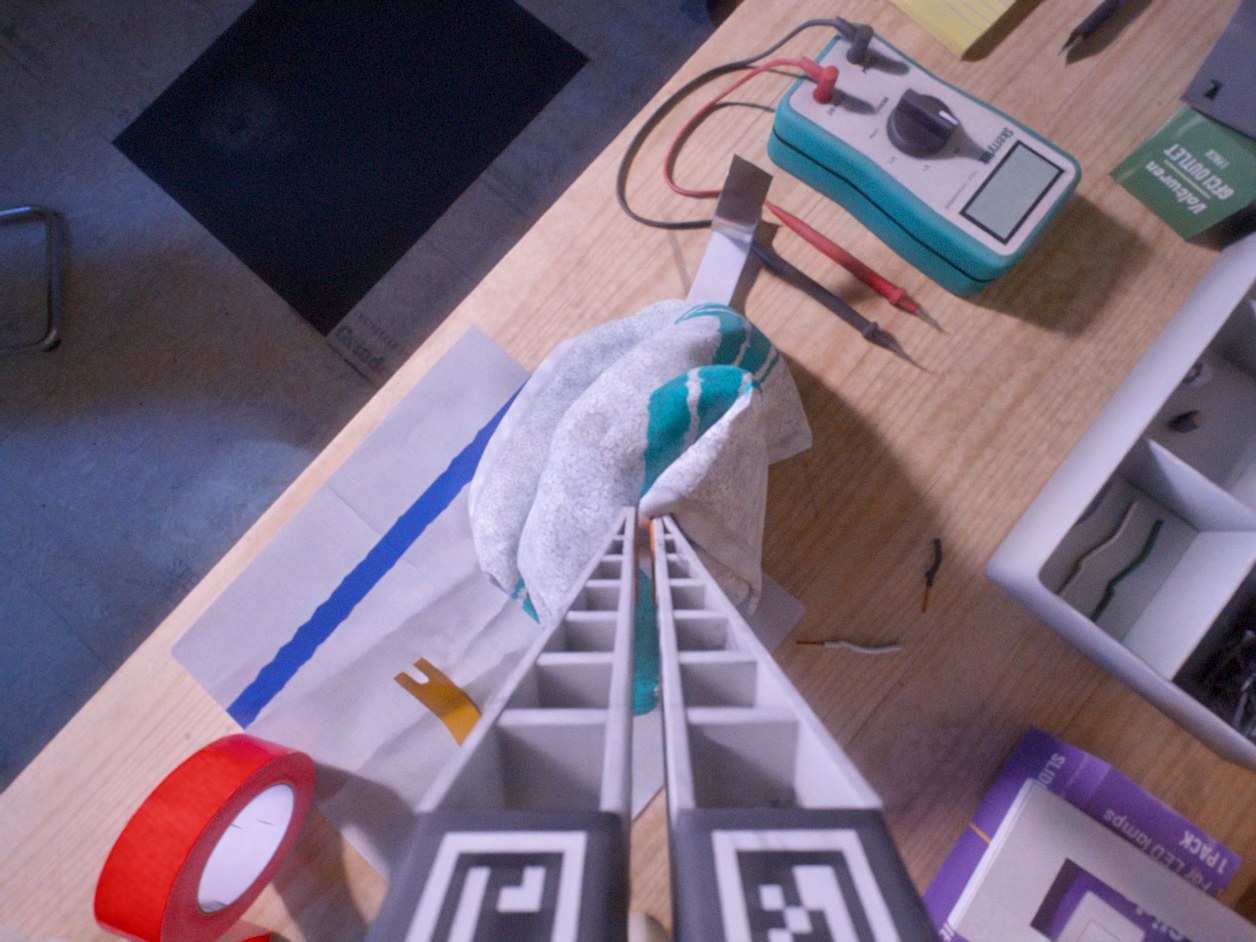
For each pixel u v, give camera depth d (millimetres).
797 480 321
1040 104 343
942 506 315
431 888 53
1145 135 338
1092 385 321
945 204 295
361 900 302
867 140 302
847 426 323
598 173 349
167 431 1246
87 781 316
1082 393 320
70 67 1374
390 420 334
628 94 1303
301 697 315
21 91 1371
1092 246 331
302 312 1264
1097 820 244
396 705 312
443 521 324
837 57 308
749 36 357
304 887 304
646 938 274
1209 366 303
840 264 331
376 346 1251
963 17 344
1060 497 290
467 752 71
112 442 1249
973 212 294
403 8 1351
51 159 1344
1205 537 298
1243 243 309
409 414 334
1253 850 288
